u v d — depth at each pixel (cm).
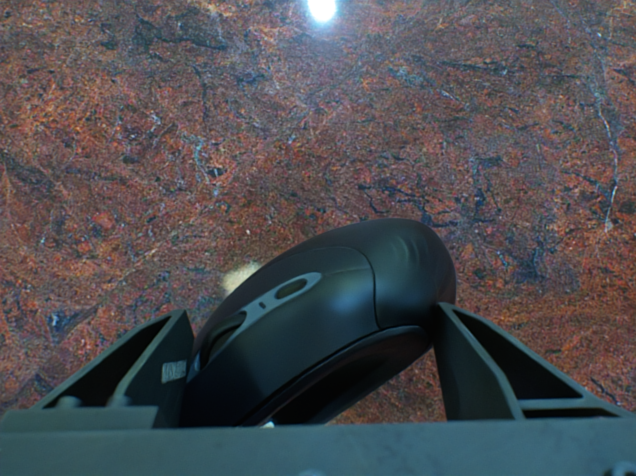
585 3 41.0
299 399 14.1
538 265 35.5
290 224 35.5
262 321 11.3
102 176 35.8
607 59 39.9
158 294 34.0
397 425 5.3
